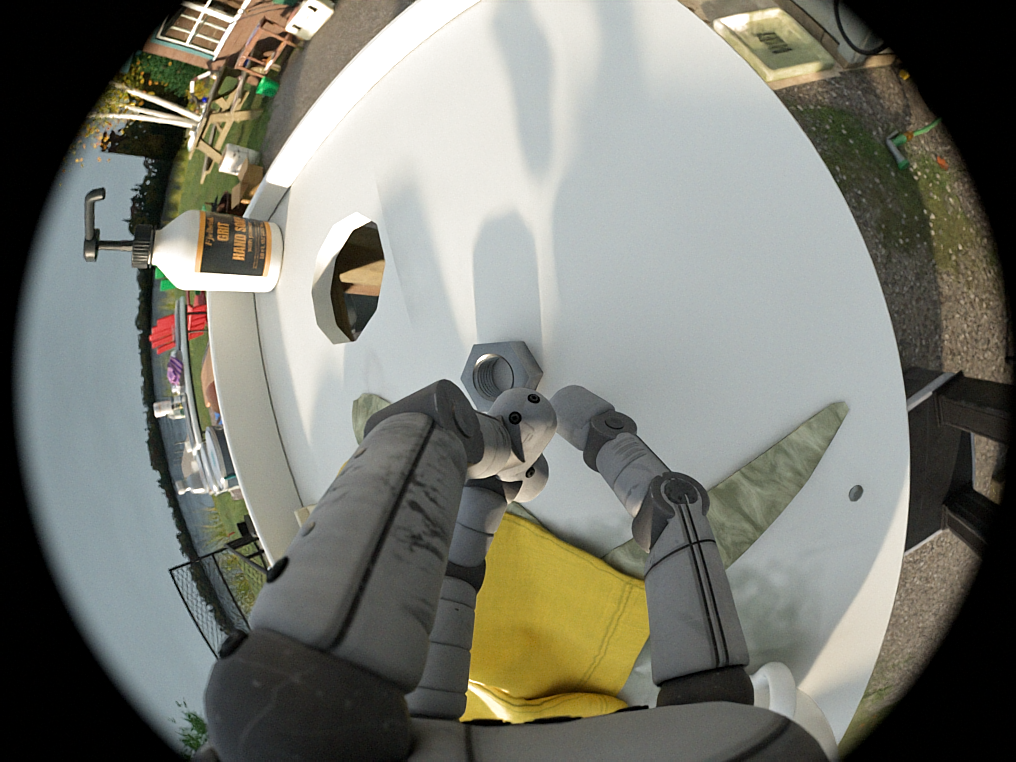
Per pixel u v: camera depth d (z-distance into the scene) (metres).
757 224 0.092
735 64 0.078
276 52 1.879
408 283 0.173
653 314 0.117
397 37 0.138
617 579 0.127
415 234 0.167
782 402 0.097
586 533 0.141
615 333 0.125
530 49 0.120
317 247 0.217
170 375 1.516
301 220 0.230
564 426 0.111
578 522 0.142
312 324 0.227
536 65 0.120
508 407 0.088
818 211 0.078
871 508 0.076
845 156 0.511
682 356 0.114
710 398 0.110
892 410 0.071
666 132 0.102
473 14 0.130
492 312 0.150
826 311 0.084
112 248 0.111
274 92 2.179
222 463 0.343
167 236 0.149
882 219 0.493
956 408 0.267
